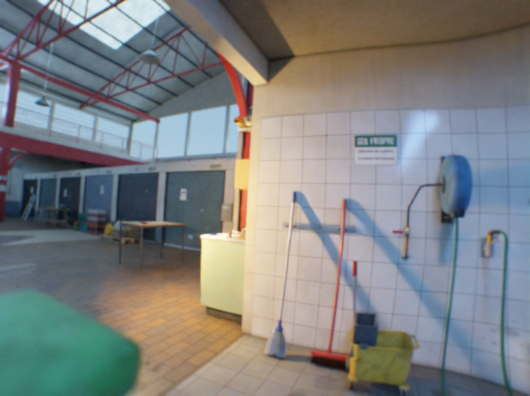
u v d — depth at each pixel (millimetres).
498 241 1574
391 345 1651
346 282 2010
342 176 2084
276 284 2244
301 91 2277
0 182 9387
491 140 1629
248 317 2335
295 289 2174
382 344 1674
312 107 2227
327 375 1655
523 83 1573
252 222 2382
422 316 1747
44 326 419
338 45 2072
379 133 1982
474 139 1678
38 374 313
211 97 16596
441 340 1671
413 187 1855
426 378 1550
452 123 1750
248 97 4520
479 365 1561
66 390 310
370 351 1463
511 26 1606
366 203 1995
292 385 1542
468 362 1587
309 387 1518
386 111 1966
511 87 1597
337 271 2046
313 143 2199
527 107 1551
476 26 1611
